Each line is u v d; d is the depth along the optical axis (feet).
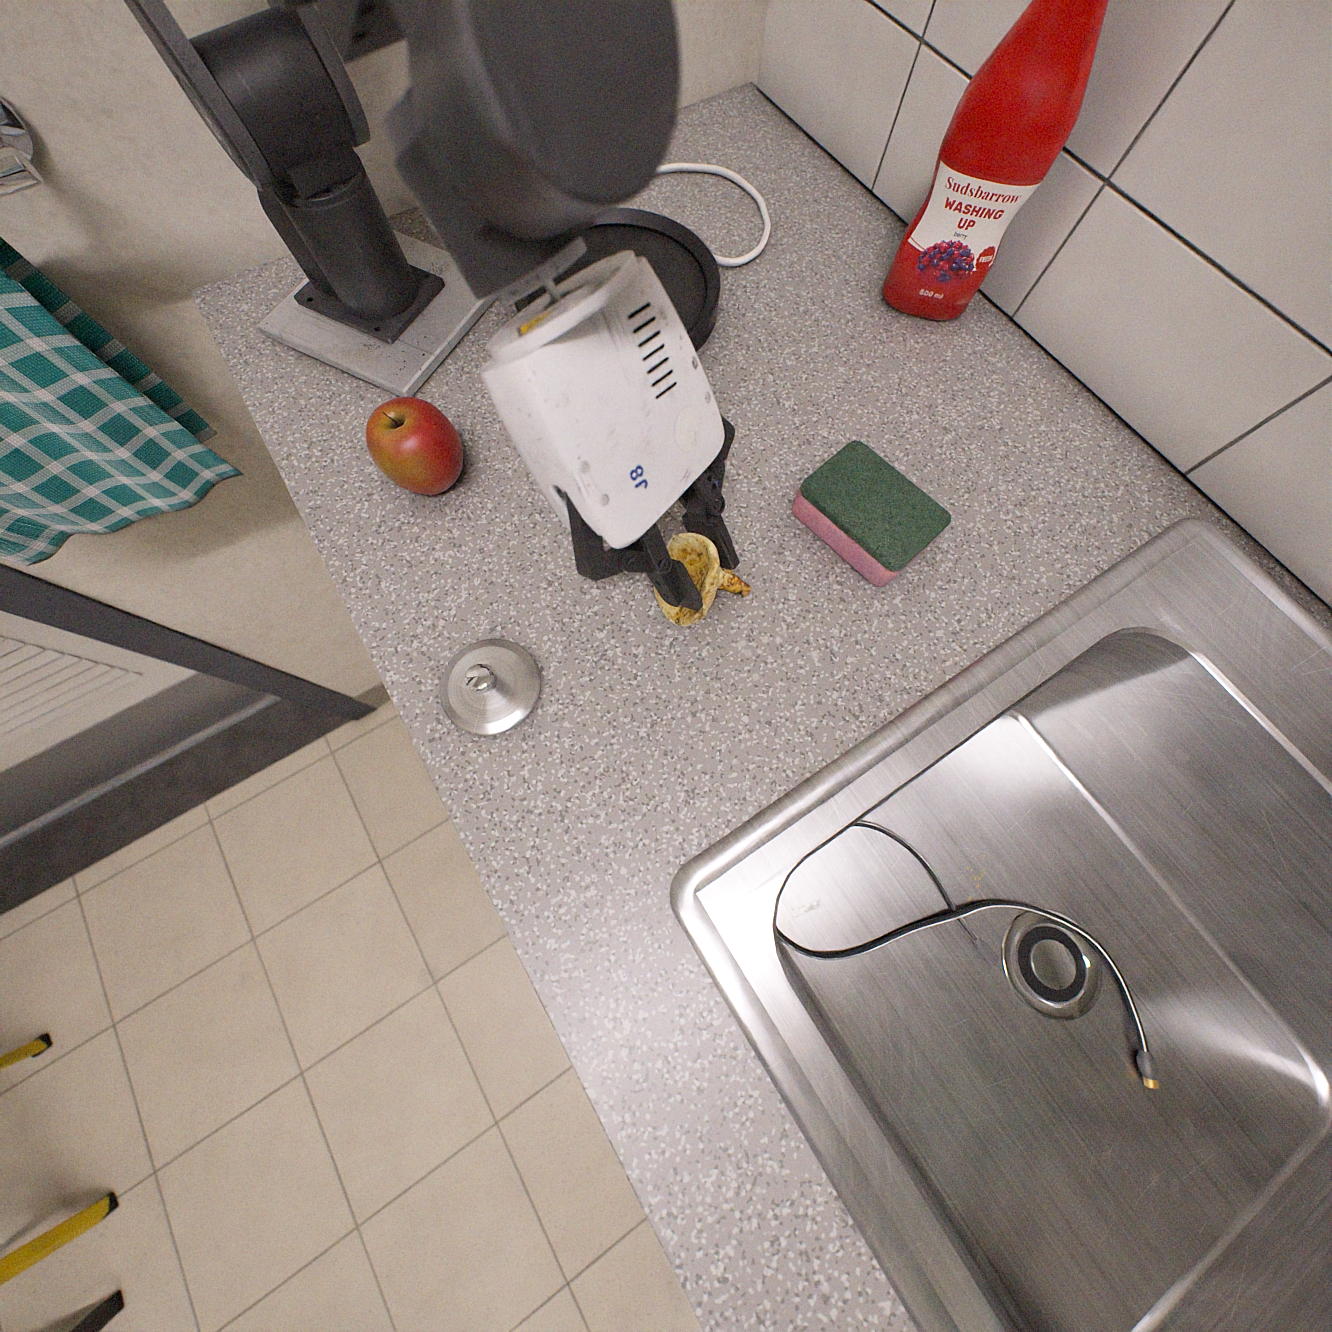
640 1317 3.011
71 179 1.192
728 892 0.977
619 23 0.389
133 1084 3.300
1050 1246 1.266
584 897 0.976
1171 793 1.371
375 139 1.416
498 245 0.574
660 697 1.099
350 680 3.568
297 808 3.839
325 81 0.969
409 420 1.076
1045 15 0.929
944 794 1.596
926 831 1.561
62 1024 3.390
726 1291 0.806
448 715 1.060
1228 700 1.145
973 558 1.221
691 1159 0.857
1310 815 1.121
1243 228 1.006
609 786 1.040
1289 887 1.234
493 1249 3.090
